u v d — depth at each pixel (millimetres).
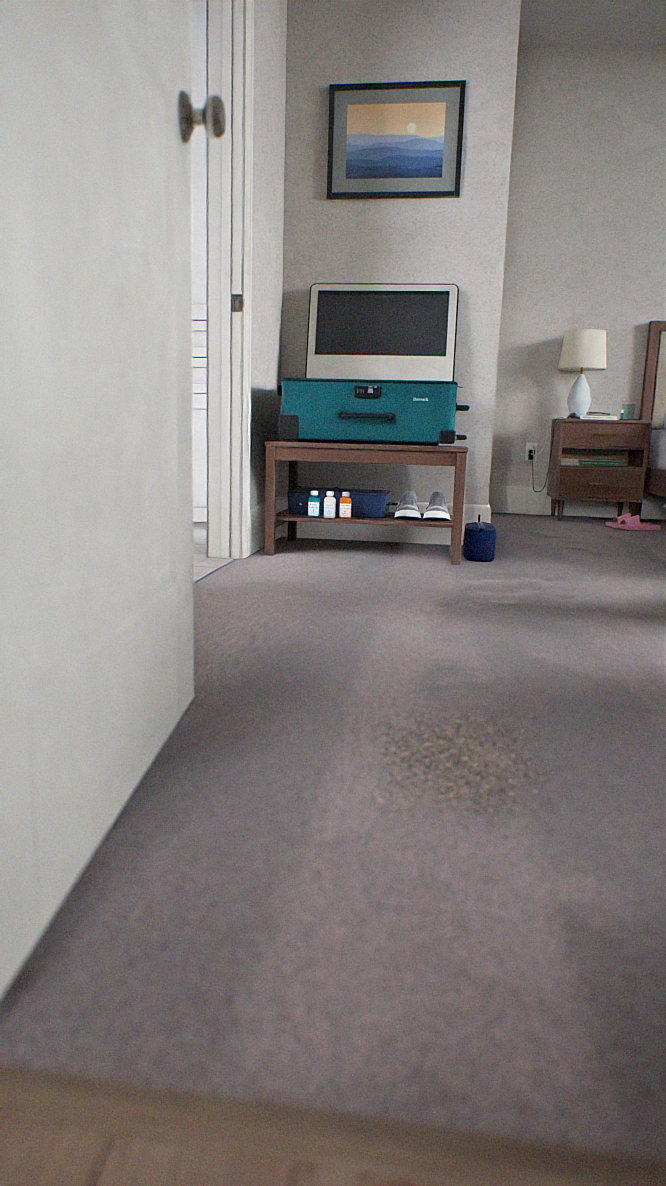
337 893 852
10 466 641
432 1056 632
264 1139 550
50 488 732
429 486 3619
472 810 1050
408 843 961
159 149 1066
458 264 3429
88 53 790
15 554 656
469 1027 664
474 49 3269
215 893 845
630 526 4427
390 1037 650
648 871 913
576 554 3439
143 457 1041
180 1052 628
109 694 924
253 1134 553
